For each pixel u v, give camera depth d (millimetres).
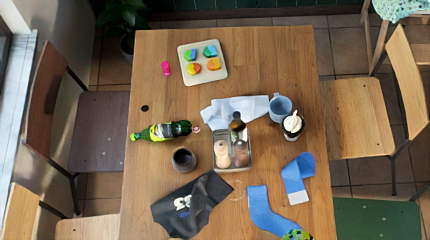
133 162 1954
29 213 1925
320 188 1916
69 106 2649
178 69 2150
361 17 3163
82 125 2353
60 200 2465
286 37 2234
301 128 1924
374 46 3138
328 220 1859
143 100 2079
